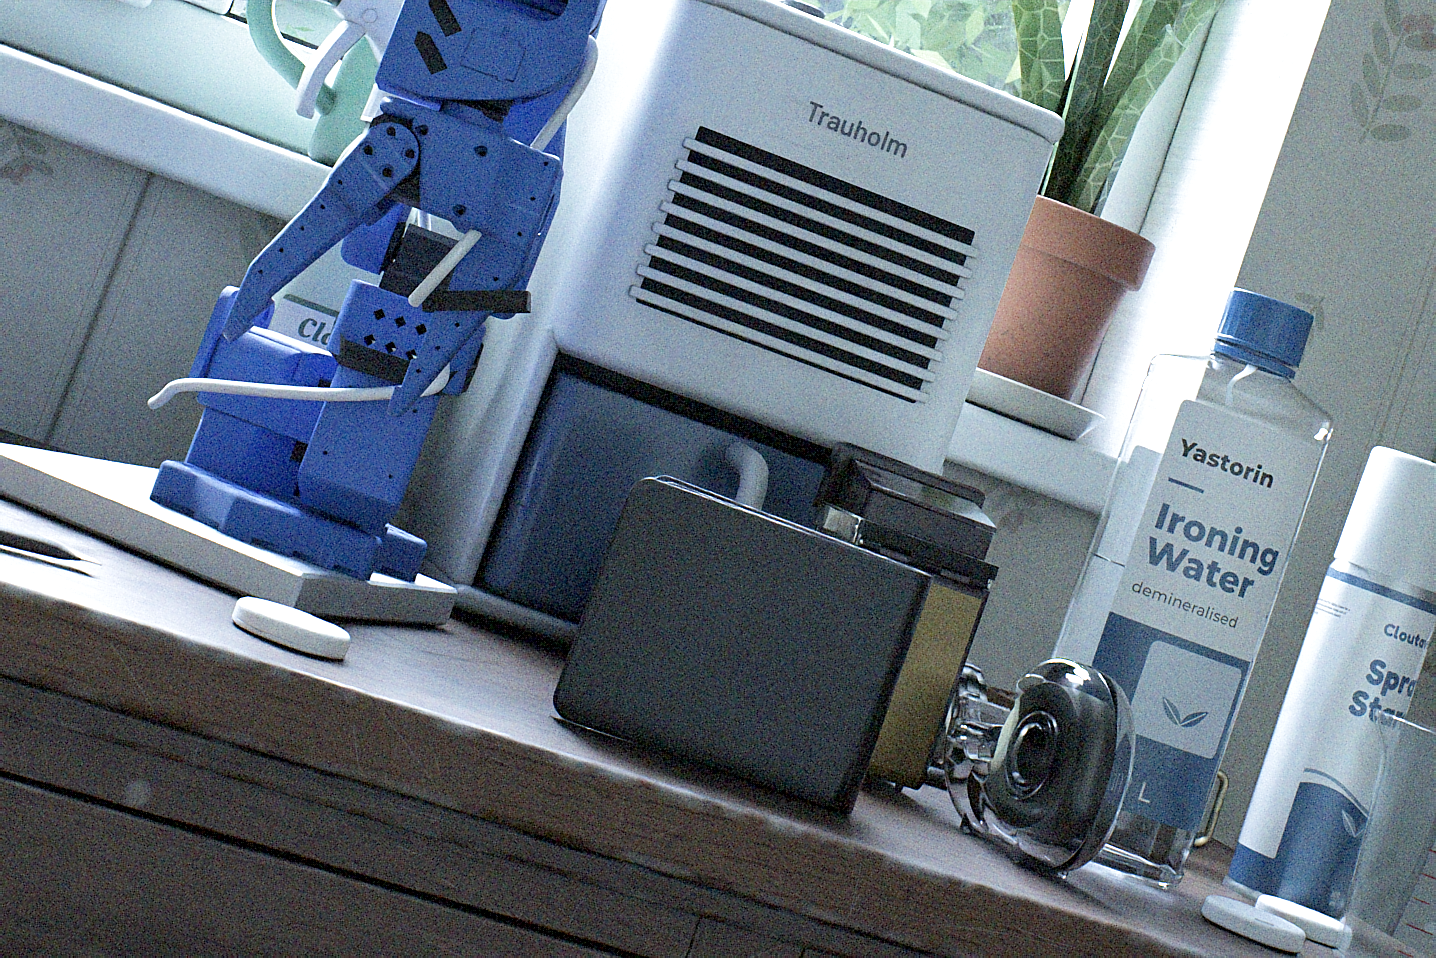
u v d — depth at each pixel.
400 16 1.025
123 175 1.389
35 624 0.923
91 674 0.929
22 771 0.938
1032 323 1.517
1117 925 1.053
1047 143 1.331
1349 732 1.282
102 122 1.347
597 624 1.059
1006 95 1.326
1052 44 1.584
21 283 1.373
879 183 1.303
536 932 0.996
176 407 1.397
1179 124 1.711
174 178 1.361
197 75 1.521
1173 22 1.598
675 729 1.063
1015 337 1.517
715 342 1.279
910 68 1.310
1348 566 1.303
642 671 1.061
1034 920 1.038
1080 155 1.583
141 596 0.989
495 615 1.254
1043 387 1.524
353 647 1.052
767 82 1.288
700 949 1.014
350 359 1.106
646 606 1.063
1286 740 1.294
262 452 1.143
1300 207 1.600
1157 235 1.685
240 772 0.956
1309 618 1.601
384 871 0.977
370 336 1.117
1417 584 1.292
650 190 1.273
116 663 0.932
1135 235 1.528
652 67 1.285
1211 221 1.634
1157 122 1.706
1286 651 1.597
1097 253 1.516
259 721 0.947
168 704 0.937
